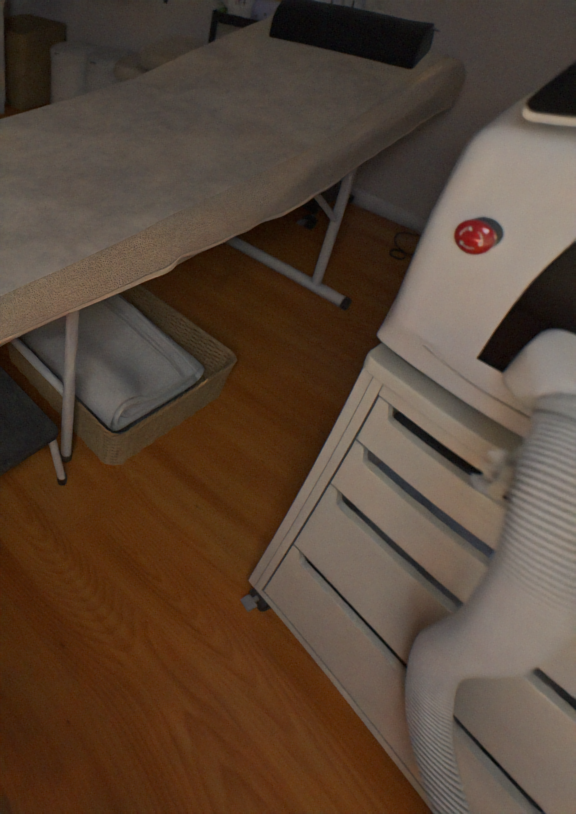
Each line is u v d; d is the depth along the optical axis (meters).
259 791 0.917
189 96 1.527
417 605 0.753
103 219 1.031
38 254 0.945
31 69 3.304
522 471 0.453
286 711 0.976
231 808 0.904
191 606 1.119
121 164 1.217
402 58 1.496
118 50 3.067
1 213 1.065
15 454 1.230
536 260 0.513
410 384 0.669
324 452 0.832
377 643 0.847
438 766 0.774
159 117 1.424
